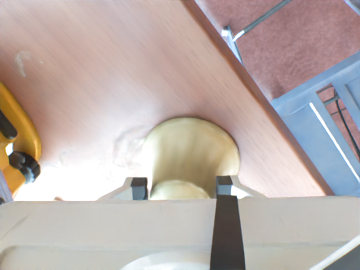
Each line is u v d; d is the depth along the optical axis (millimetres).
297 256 110
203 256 90
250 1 1117
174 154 206
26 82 226
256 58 1238
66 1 185
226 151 218
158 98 215
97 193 286
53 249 116
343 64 483
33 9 192
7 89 231
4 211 138
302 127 552
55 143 258
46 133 253
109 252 115
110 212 138
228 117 214
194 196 187
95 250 116
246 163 235
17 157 232
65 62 211
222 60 191
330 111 1314
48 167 277
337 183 612
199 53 191
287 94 538
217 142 215
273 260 108
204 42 186
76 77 216
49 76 220
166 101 215
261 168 235
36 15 194
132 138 240
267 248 115
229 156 221
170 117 222
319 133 553
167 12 179
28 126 243
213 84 201
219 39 199
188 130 214
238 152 226
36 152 256
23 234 122
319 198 146
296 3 1093
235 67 195
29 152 257
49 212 138
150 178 262
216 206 133
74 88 222
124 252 115
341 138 548
